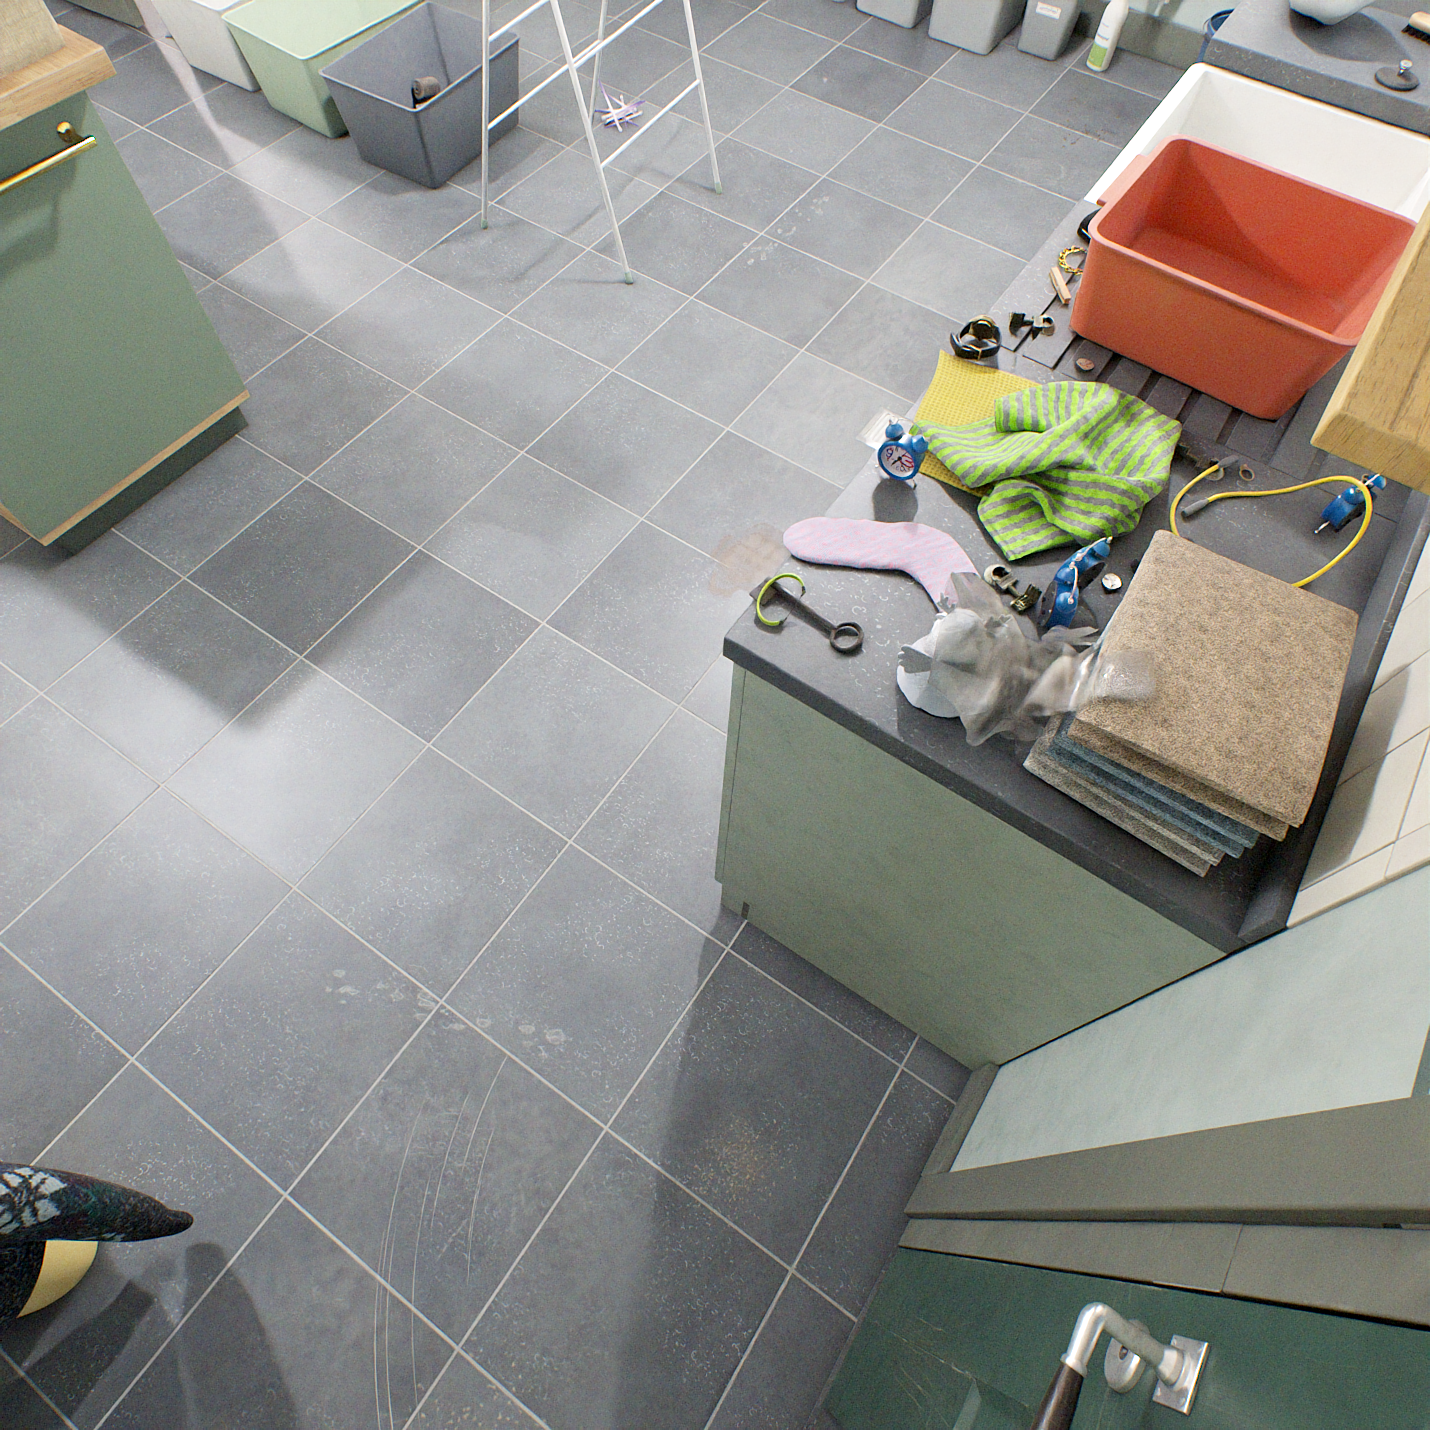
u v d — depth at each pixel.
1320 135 1.721
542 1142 1.610
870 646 1.029
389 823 1.887
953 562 1.081
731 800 1.394
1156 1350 0.602
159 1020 1.685
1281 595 0.876
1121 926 0.993
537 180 2.980
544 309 2.675
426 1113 1.625
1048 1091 1.237
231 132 3.044
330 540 2.236
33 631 2.081
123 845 1.844
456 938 1.778
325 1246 1.523
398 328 2.613
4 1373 1.431
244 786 1.915
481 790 1.930
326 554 2.215
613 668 2.087
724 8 3.564
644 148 3.090
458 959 1.758
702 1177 1.592
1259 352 1.153
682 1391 1.445
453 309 2.661
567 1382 1.445
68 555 2.187
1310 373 1.137
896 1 3.484
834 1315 1.501
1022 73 3.409
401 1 3.084
